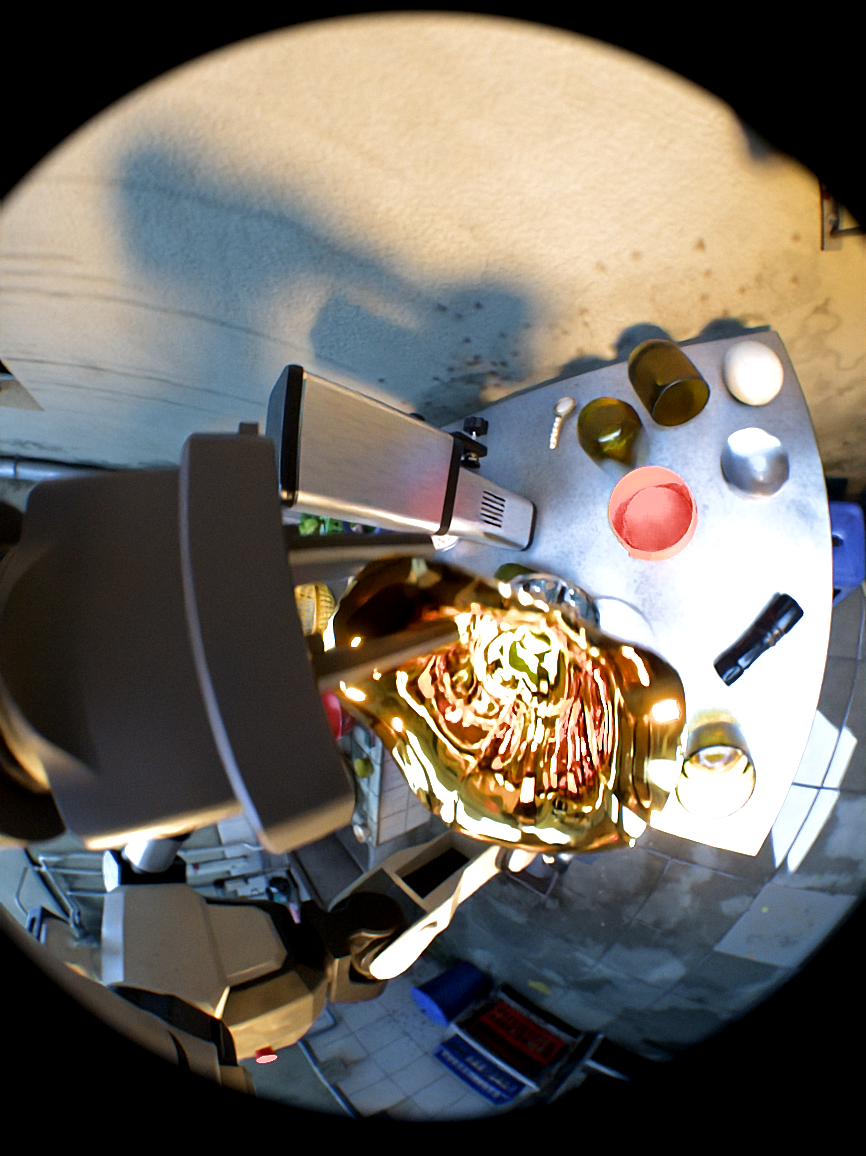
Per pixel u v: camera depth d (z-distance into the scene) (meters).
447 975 0.866
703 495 0.239
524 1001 0.588
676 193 0.076
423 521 0.276
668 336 0.247
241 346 0.361
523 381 0.433
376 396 0.529
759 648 0.165
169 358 0.351
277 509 0.066
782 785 0.120
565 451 0.381
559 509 0.385
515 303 0.276
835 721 0.282
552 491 0.395
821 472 0.128
